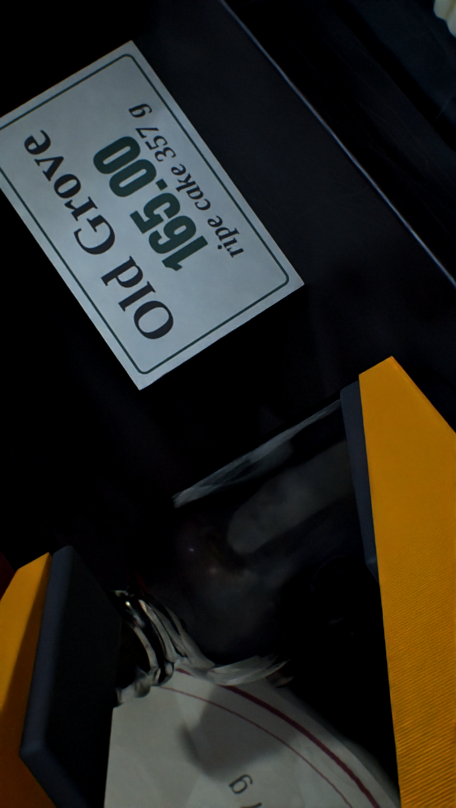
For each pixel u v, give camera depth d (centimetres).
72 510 60.7
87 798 14.2
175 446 54.0
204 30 44.4
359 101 43.2
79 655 15.6
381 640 50.5
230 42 43.8
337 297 45.2
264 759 49.6
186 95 46.1
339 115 42.9
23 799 13.7
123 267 45.4
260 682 50.5
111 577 60.8
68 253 45.3
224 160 46.1
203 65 45.0
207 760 49.4
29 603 16.0
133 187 45.9
